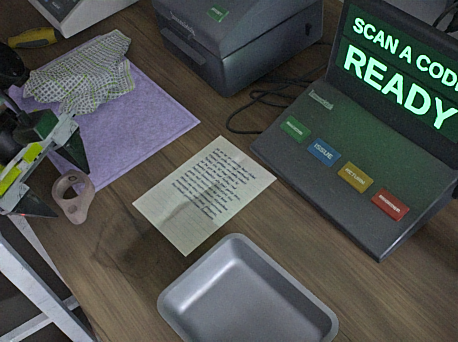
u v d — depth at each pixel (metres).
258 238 0.701
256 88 0.881
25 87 0.920
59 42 1.023
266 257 0.633
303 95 0.782
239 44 0.801
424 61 0.631
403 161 0.684
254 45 0.825
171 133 0.835
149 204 0.755
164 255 0.701
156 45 0.983
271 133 0.774
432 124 0.657
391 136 0.706
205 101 0.875
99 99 0.867
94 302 0.670
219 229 0.717
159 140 0.829
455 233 0.674
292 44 0.886
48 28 1.000
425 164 0.672
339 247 0.680
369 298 0.633
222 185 0.762
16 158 0.695
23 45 1.000
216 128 0.834
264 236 0.702
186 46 0.856
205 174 0.778
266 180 0.759
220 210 0.735
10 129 0.701
